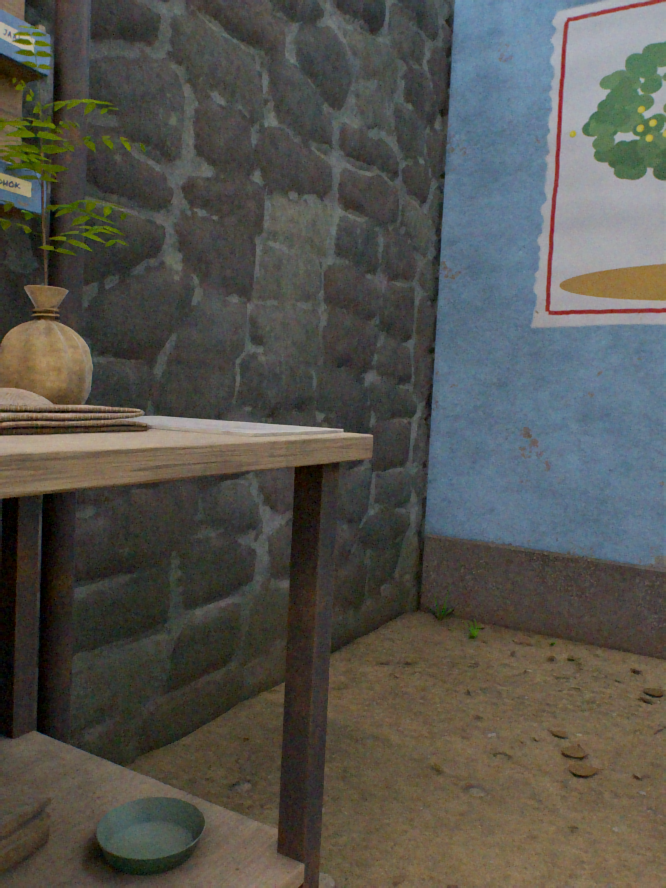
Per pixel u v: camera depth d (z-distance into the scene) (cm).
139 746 159.0
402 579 271.4
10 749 112.1
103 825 90.2
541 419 257.9
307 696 87.4
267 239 185.2
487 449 267.9
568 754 170.9
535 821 144.2
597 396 248.2
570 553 254.1
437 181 273.5
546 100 254.0
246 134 174.1
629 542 244.4
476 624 263.6
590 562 249.2
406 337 258.4
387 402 247.2
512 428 263.1
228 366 174.2
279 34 181.3
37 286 101.2
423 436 276.9
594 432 249.0
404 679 214.0
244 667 189.8
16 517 113.3
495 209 264.0
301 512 87.1
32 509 115.3
